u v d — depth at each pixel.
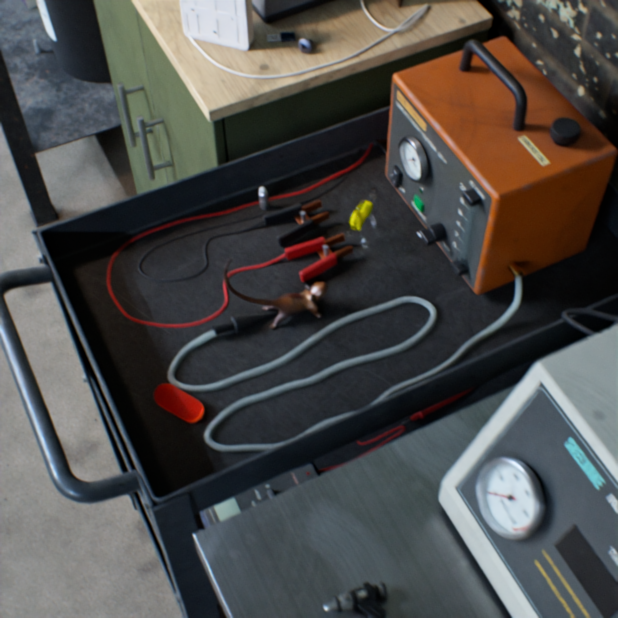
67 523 1.877
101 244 1.254
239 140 1.338
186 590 1.157
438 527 0.913
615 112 1.266
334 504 0.927
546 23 1.333
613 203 1.251
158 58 1.450
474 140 1.104
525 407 0.800
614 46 1.220
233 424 1.092
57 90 2.316
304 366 1.140
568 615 0.776
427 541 0.905
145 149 1.616
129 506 1.899
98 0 1.727
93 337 1.164
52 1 2.154
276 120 1.344
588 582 0.757
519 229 1.119
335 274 1.225
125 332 1.169
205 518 1.287
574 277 1.224
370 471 0.949
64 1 2.139
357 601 0.856
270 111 1.325
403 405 1.073
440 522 0.916
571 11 1.273
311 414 1.101
